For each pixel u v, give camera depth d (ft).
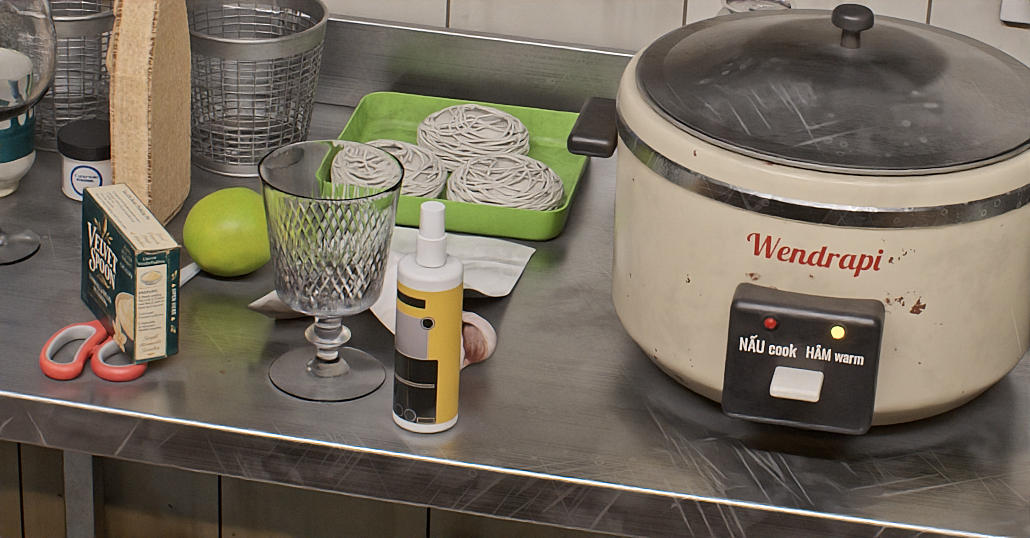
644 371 6.422
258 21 7.667
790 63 6.159
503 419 6.162
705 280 6.024
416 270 5.943
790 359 5.913
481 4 7.595
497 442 6.065
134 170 6.740
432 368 6.005
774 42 6.271
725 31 6.426
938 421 6.301
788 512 5.899
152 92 6.672
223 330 6.446
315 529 8.327
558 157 7.499
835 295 5.931
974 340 6.095
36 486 8.429
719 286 6.008
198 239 6.599
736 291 5.941
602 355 6.480
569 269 6.887
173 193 6.922
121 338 6.225
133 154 6.723
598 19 7.560
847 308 5.887
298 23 7.403
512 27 7.607
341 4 7.657
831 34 6.321
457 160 7.294
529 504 5.986
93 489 8.182
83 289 6.417
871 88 6.068
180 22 6.789
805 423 5.967
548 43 7.571
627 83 6.241
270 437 6.023
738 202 5.899
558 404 6.246
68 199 7.035
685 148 5.961
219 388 6.187
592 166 7.476
